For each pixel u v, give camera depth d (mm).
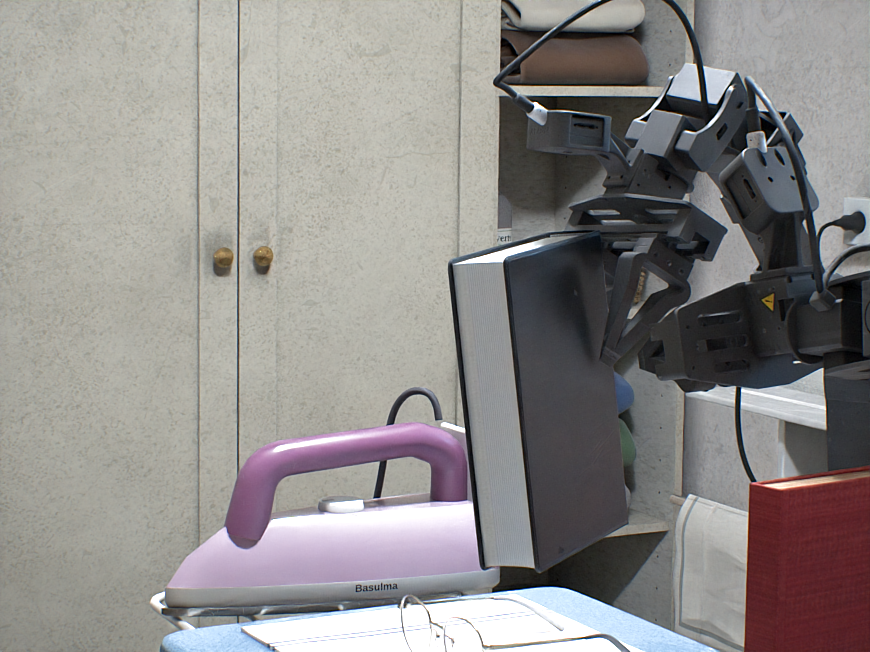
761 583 1217
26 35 3442
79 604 3595
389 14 3745
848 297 1272
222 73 3601
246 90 3625
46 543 3555
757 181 1279
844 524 1232
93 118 3511
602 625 1721
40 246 3493
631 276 1464
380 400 3823
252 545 1799
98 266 3544
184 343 3632
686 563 3228
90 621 3608
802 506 1211
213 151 3609
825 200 3790
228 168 3625
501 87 1460
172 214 3595
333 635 1668
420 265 3830
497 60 3871
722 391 3324
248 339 3679
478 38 3825
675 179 1520
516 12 3986
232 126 3620
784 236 1292
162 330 3610
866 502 1241
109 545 3609
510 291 1382
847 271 3746
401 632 1682
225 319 3654
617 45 4061
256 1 3615
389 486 3851
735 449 4063
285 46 3658
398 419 3844
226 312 3654
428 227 3829
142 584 3645
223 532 1802
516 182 4453
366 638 1663
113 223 3548
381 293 3799
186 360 3637
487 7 3826
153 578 3654
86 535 3587
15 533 3528
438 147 3821
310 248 3724
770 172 1290
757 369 1304
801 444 3193
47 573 3562
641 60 4070
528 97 4444
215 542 1797
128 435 3603
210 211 3619
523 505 1407
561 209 4483
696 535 3201
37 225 3486
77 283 3530
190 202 3608
